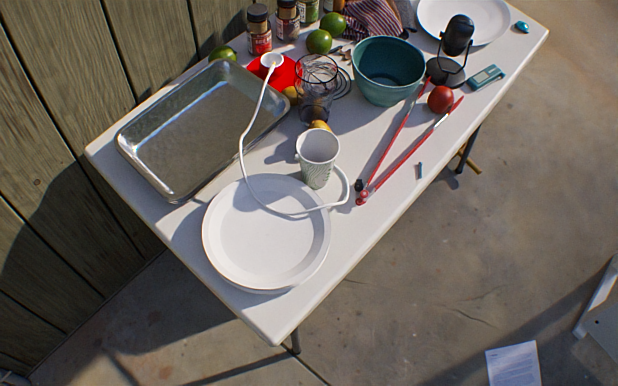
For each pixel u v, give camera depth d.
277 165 0.954
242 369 1.448
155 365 1.445
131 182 0.933
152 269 1.618
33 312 1.257
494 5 1.235
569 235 1.683
